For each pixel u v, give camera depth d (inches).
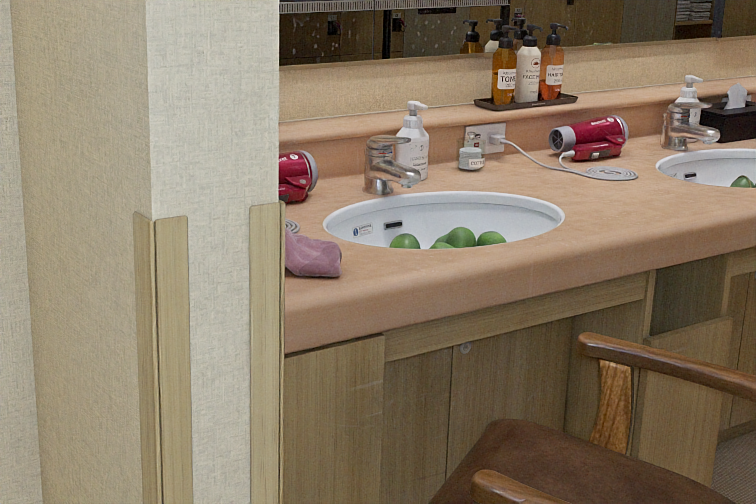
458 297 73.38
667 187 95.01
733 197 92.44
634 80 118.71
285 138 90.04
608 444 72.08
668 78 121.66
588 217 85.24
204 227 34.97
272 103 35.19
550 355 92.39
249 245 35.96
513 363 90.12
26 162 42.96
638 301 86.72
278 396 38.11
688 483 66.29
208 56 33.51
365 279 69.96
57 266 41.78
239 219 35.61
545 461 65.37
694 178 109.78
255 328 36.82
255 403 37.62
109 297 37.81
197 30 33.09
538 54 105.05
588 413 93.15
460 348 86.21
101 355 39.30
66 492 45.01
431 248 83.51
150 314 34.57
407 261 73.66
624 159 104.83
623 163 103.22
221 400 37.04
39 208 42.50
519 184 94.43
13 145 43.26
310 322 67.03
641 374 87.67
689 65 123.05
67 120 38.61
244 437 37.97
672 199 91.20
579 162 103.05
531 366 91.43
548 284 77.93
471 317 76.19
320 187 91.43
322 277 70.07
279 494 39.32
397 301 70.49
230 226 35.49
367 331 69.74
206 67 33.57
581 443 68.49
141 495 38.11
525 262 76.21
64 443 44.27
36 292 44.35
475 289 74.07
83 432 42.16
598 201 89.88
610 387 70.99
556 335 92.17
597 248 79.95
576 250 78.86
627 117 113.25
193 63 33.30
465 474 65.38
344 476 72.03
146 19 32.10
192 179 34.29
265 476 38.68
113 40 34.28
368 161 89.53
